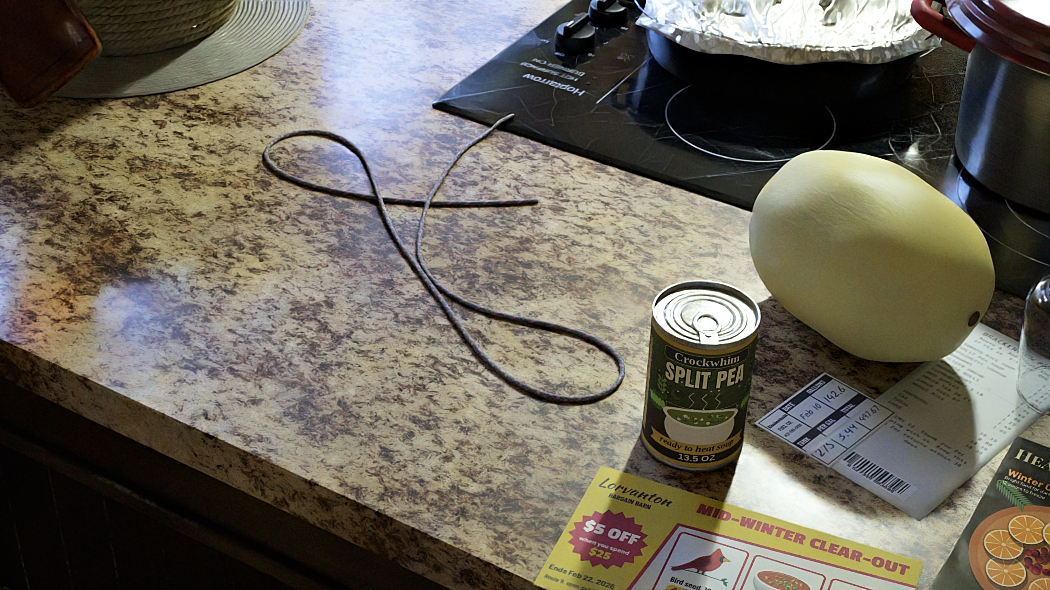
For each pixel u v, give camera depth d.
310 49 1.595
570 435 1.125
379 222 1.342
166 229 1.326
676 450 1.088
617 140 1.452
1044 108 1.310
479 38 1.623
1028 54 1.272
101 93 1.506
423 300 1.253
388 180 1.397
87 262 1.285
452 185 1.392
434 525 1.049
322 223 1.339
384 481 1.082
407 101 1.513
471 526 1.049
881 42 1.467
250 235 1.322
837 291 1.130
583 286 1.273
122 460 1.252
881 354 1.151
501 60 1.574
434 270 1.286
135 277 1.269
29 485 1.957
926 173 1.417
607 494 1.075
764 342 1.218
